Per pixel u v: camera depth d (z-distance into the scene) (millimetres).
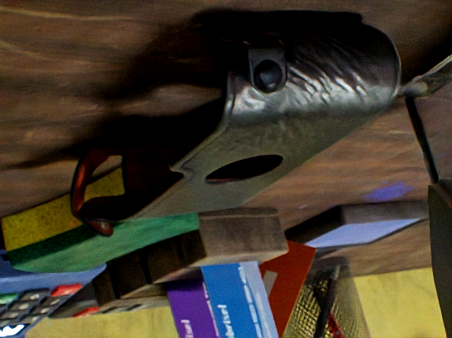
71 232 536
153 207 458
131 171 490
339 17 411
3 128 423
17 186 503
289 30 383
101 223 472
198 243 653
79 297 771
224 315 676
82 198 475
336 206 768
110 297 708
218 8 370
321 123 406
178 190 441
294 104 382
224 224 670
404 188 778
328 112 397
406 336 1239
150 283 687
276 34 378
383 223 816
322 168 646
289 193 686
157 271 677
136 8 350
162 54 396
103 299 713
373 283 1224
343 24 405
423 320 1274
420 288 1290
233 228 676
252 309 698
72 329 897
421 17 437
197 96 454
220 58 418
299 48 379
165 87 432
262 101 376
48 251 539
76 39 360
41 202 542
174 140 493
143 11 354
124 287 698
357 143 611
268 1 376
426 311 1284
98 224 471
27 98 399
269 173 458
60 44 360
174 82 429
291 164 453
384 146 636
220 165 421
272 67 365
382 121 579
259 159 487
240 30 380
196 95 452
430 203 120
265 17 390
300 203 726
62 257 552
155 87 428
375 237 871
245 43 364
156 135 486
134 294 701
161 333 969
